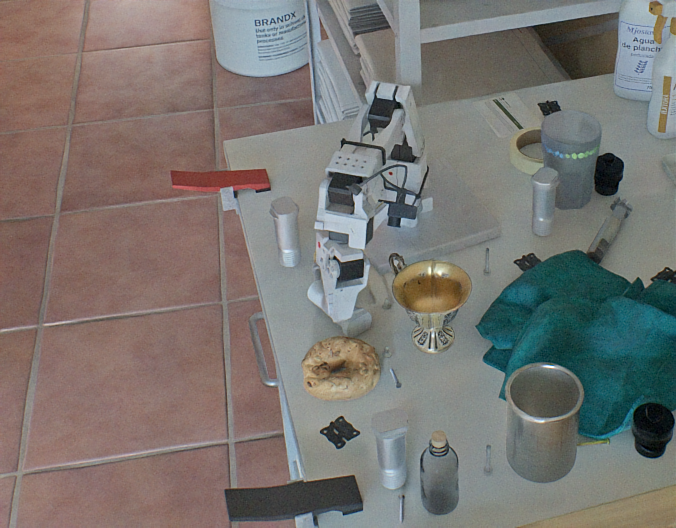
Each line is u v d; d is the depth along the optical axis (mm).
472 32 1898
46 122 3332
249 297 2703
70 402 2432
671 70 1663
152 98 3434
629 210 1564
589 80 1876
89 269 2789
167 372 2501
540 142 1729
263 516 1140
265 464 2289
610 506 1166
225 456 2307
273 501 1159
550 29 2520
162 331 2608
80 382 2479
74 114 3368
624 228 1558
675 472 1216
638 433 1214
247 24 3428
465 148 1720
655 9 1604
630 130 1754
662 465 1224
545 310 1331
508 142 1732
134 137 3262
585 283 1427
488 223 1541
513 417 1168
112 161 3166
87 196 3034
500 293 1453
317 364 1324
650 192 1624
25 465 2293
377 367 1320
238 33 3454
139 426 2375
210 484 2250
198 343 2575
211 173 1632
